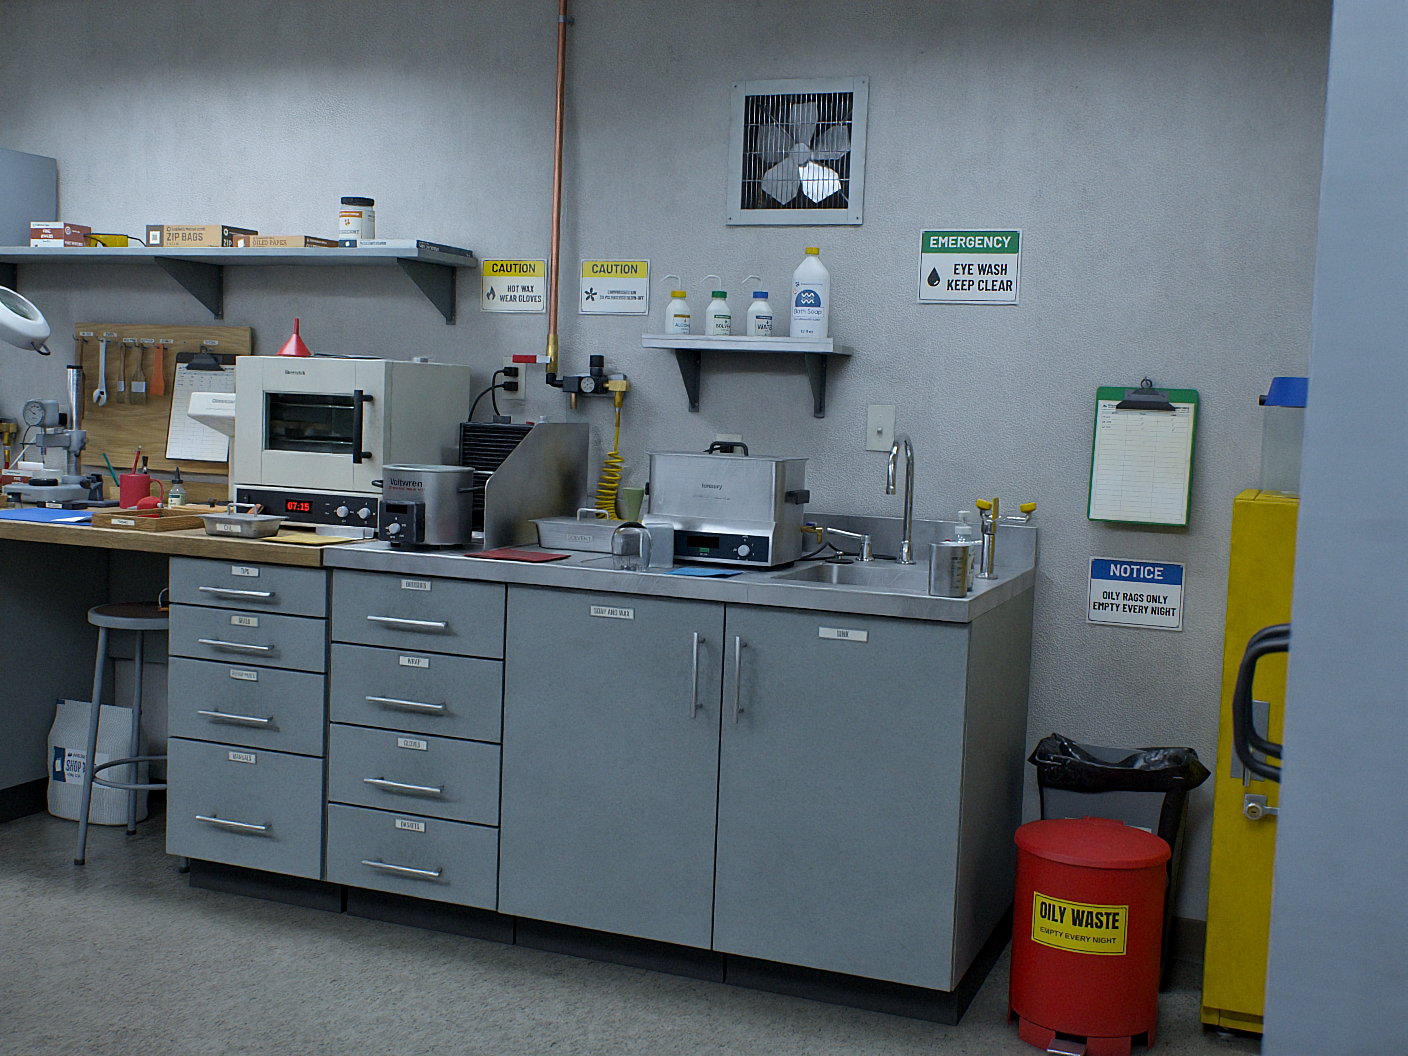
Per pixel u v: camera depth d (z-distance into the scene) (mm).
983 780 3361
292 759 3745
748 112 4027
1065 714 3800
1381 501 867
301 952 3559
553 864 3505
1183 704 3698
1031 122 3747
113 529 3882
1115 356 3708
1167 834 3457
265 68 4526
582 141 4176
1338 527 876
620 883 3447
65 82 4792
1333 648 881
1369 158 860
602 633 3427
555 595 3464
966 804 3208
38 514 4172
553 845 3502
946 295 3843
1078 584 3770
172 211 4675
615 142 4142
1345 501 874
